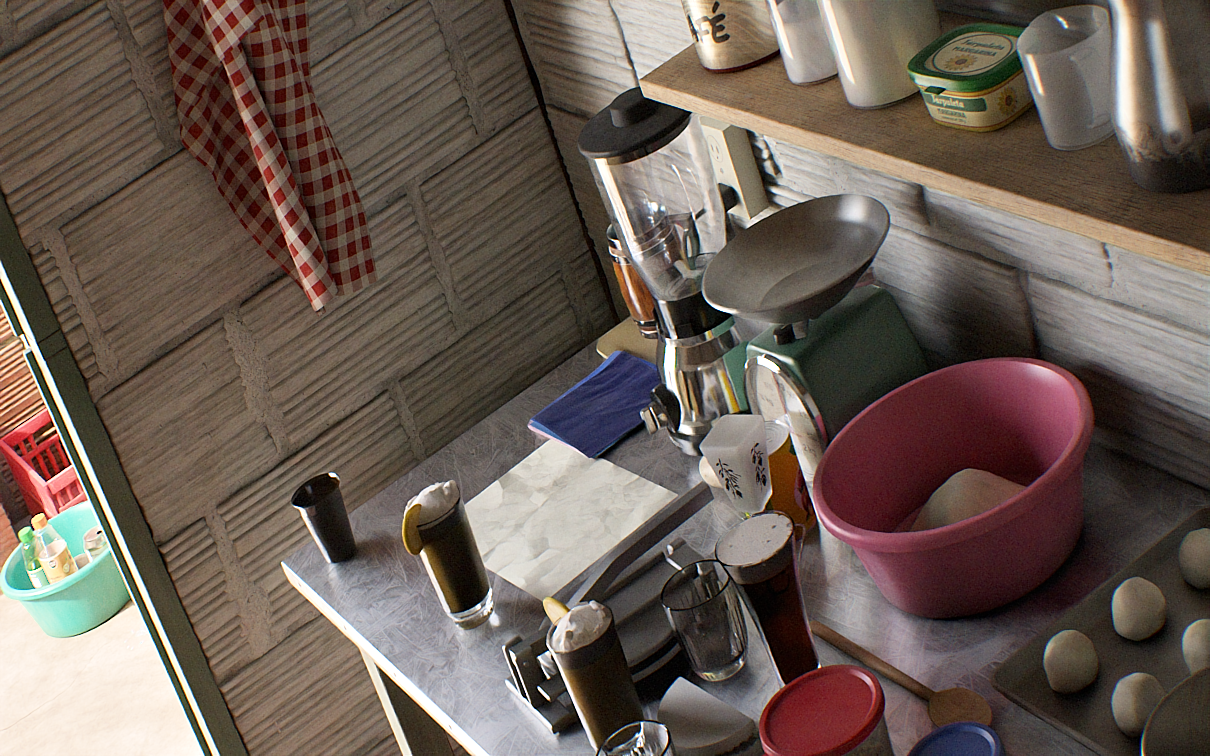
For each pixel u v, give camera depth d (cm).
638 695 255.4
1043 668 229.9
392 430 358.8
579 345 369.6
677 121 274.0
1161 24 188.9
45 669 524.2
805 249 274.3
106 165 331.6
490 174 357.3
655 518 262.9
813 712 226.0
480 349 362.3
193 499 347.1
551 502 297.5
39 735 500.9
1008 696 225.6
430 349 359.2
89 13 326.5
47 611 527.1
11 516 594.4
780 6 246.2
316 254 333.4
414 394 359.1
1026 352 262.6
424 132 351.5
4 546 562.5
